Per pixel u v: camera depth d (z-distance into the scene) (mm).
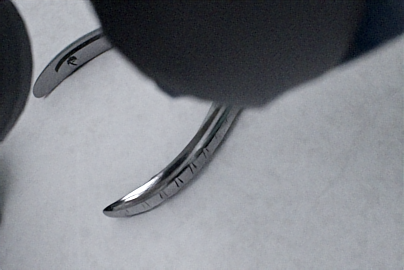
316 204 176
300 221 175
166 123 206
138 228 188
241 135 195
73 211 198
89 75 228
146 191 178
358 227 168
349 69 197
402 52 194
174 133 203
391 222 166
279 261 170
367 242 165
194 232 182
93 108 219
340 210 173
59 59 219
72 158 210
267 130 194
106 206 196
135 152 203
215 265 175
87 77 228
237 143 194
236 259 174
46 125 221
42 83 220
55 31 248
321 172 181
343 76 196
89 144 211
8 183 212
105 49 230
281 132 192
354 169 178
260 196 182
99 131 212
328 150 184
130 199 179
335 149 183
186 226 184
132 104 214
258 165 188
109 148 207
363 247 165
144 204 181
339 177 178
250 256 173
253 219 179
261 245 174
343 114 189
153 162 199
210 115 185
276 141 191
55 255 191
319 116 191
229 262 174
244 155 191
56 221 198
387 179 173
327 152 184
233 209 183
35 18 257
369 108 187
